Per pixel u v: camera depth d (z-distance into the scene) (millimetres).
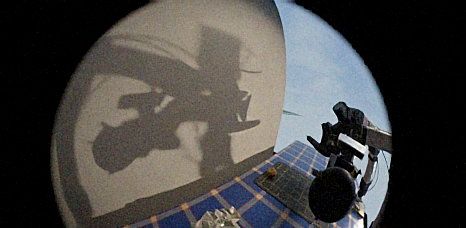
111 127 188
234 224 283
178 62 221
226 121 448
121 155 243
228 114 437
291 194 395
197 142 411
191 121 355
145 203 369
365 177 167
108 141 195
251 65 367
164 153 346
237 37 247
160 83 229
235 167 647
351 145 109
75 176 101
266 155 853
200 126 387
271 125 696
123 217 307
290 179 480
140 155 290
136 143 266
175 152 372
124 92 172
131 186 302
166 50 173
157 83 223
